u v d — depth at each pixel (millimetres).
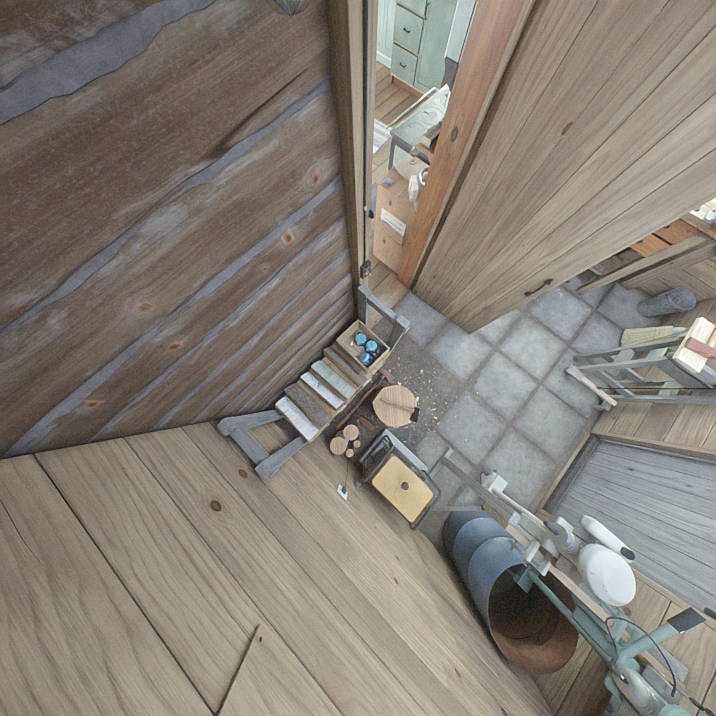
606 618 791
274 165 372
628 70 552
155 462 551
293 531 711
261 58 269
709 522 1105
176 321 440
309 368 1432
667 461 1401
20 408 334
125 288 329
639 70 543
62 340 315
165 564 407
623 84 571
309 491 972
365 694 484
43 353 309
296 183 424
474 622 1149
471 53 721
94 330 336
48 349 310
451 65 1102
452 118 888
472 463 1809
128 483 468
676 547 1130
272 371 991
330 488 1145
